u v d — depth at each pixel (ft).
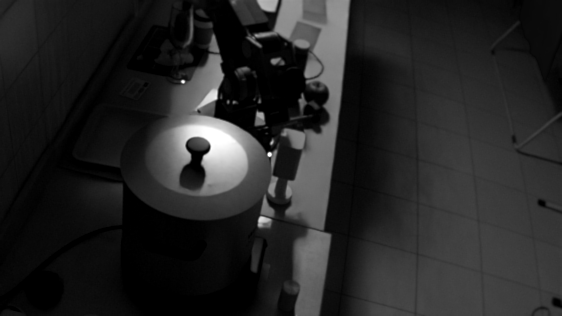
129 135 5.007
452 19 12.341
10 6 3.496
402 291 7.735
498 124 10.006
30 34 3.869
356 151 9.391
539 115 10.290
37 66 4.115
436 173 9.131
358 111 10.023
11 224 4.208
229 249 3.545
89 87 5.151
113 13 5.379
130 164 3.520
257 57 4.147
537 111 10.367
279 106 4.255
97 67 5.347
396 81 10.630
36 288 3.949
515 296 7.659
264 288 4.092
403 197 8.788
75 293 4.066
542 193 8.937
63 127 4.830
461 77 10.864
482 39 11.902
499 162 9.358
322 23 6.205
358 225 8.436
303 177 4.740
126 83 5.459
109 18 5.309
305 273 4.168
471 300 7.632
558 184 9.093
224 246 3.503
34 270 4.154
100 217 4.473
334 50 5.880
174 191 3.367
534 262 8.031
